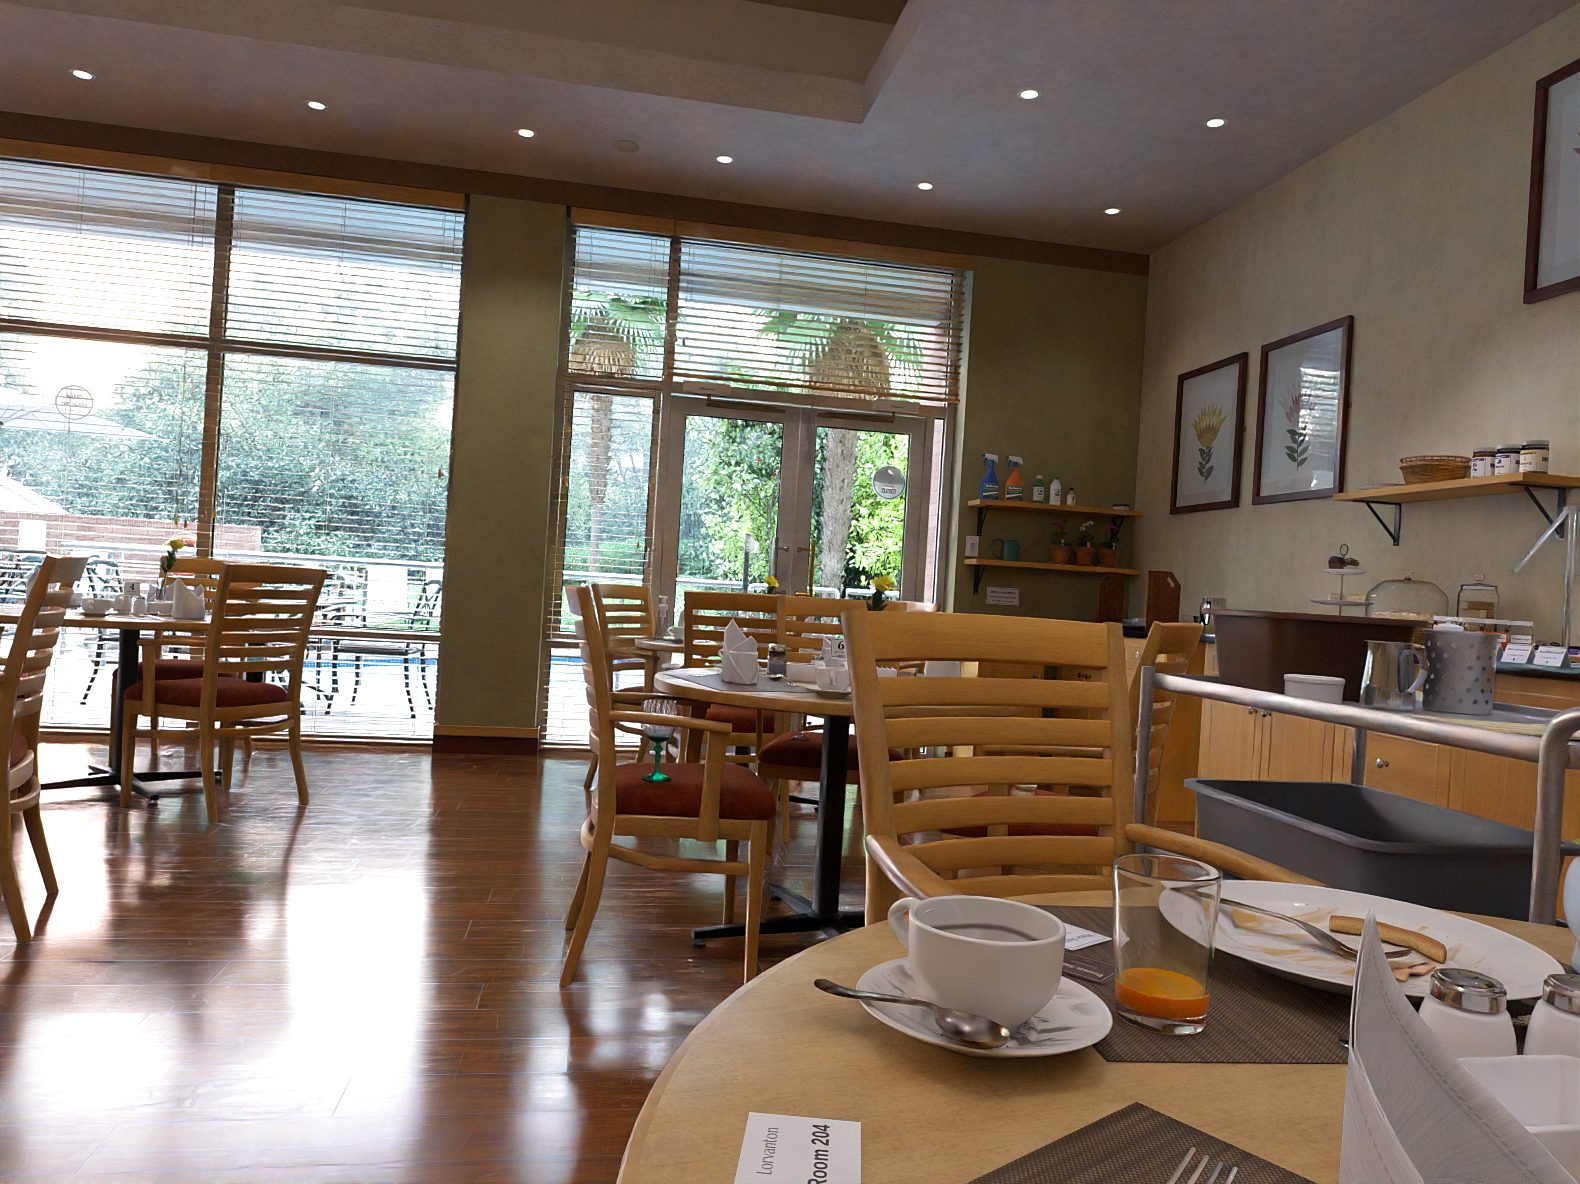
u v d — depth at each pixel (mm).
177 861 3376
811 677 3012
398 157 5570
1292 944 816
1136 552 6334
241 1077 1997
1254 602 5168
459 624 5695
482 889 3277
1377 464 4398
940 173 5355
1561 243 3586
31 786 2861
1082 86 4373
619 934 2937
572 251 5864
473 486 5699
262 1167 1705
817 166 5361
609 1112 1950
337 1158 1744
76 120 5331
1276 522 5036
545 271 5752
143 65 4687
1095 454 6339
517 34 4572
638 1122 505
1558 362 3583
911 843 4239
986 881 1508
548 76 4598
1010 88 4428
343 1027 2240
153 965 2513
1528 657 2872
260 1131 1812
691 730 3048
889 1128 512
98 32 4411
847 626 1453
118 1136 1769
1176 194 5440
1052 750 2423
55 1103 1862
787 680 2908
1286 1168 496
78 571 2775
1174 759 5018
